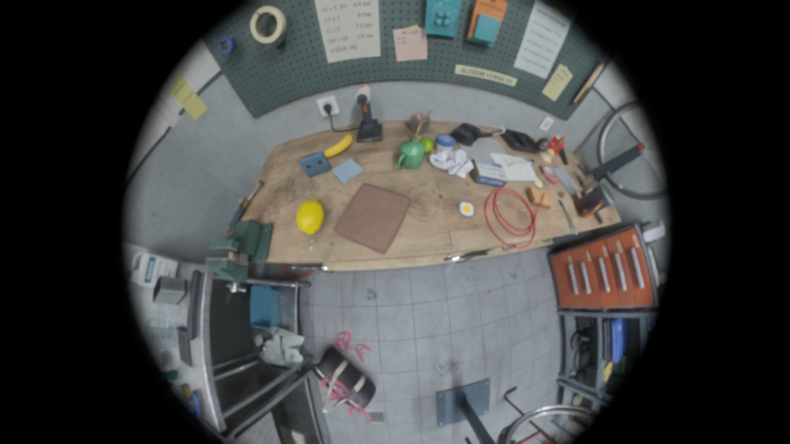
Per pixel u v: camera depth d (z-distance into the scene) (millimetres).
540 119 461
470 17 147
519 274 1101
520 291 1038
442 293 1086
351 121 554
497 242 340
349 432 560
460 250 338
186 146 288
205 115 243
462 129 455
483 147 491
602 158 352
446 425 587
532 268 1111
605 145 401
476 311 1010
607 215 368
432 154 437
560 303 889
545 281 1044
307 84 338
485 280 1106
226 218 716
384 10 151
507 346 855
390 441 526
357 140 491
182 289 225
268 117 417
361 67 325
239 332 637
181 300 221
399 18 177
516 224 359
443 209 380
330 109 454
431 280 1131
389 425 614
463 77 357
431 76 368
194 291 231
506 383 703
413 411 678
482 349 875
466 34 204
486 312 999
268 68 228
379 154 471
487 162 403
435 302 1061
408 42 252
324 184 426
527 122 503
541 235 342
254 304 758
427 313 1029
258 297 815
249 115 367
